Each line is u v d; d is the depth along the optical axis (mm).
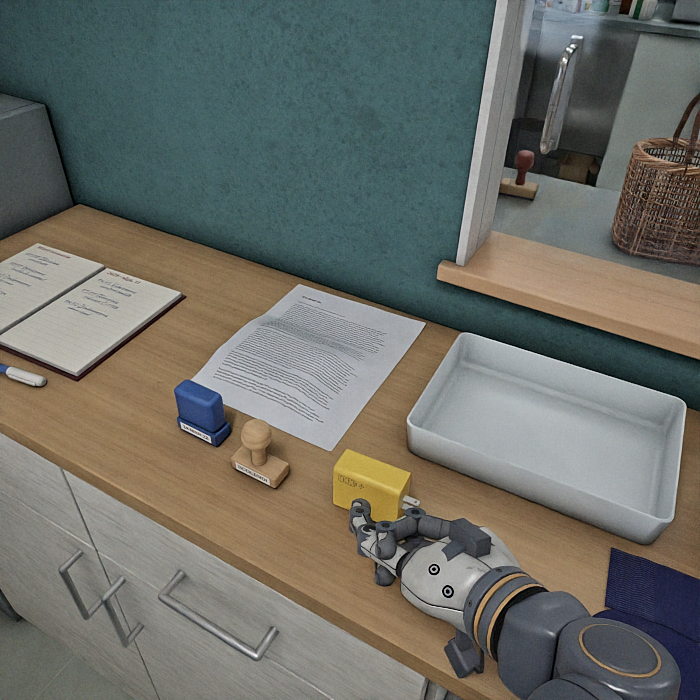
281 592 569
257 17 754
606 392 721
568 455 675
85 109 1001
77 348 788
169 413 716
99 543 772
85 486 683
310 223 893
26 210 1068
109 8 862
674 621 527
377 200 813
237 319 865
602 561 576
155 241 1036
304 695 699
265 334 808
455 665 464
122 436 685
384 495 569
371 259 873
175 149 948
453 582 419
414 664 514
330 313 882
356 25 697
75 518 765
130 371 772
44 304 863
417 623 524
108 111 977
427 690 579
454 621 419
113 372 770
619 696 304
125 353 800
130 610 871
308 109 790
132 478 639
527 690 366
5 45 1013
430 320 880
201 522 599
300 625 594
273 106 814
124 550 738
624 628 355
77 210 1119
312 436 692
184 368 779
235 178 919
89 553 818
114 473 644
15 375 748
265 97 813
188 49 833
